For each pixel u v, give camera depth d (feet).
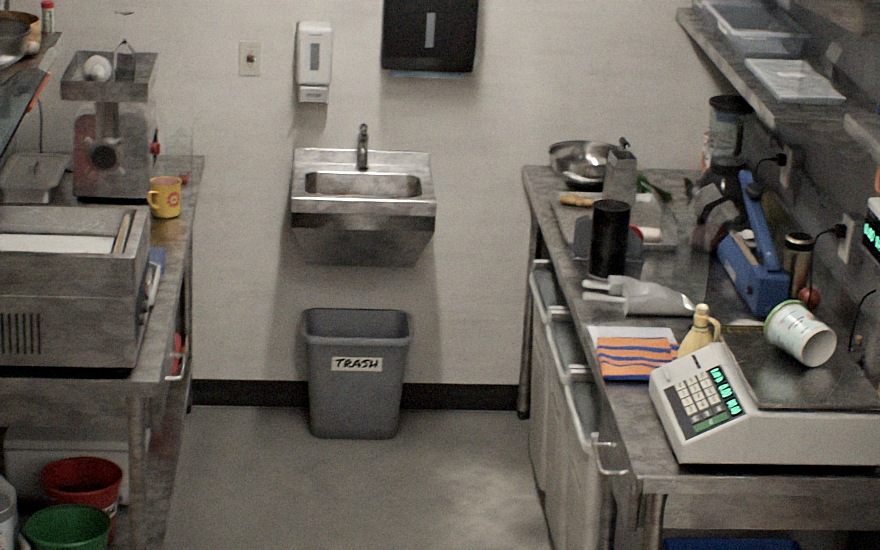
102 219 13.725
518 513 17.423
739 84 15.367
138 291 13.092
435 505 17.487
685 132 18.618
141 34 17.822
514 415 19.545
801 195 16.488
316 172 18.138
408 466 18.249
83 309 12.816
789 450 12.073
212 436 18.659
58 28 17.740
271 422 19.052
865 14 14.140
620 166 16.598
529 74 18.265
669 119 18.552
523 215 18.827
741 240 15.881
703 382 12.602
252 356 19.197
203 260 18.753
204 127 18.222
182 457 18.169
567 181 17.850
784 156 16.443
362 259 18.051
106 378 12.968
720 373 12.631
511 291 19.137
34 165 16.721
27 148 18.169
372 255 17.975
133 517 13.451
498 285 19.101
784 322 12.597
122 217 13.731
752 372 12.423
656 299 14.582
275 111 18.214
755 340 12.983
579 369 15.063
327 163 18.406
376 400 18.574
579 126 18.509
